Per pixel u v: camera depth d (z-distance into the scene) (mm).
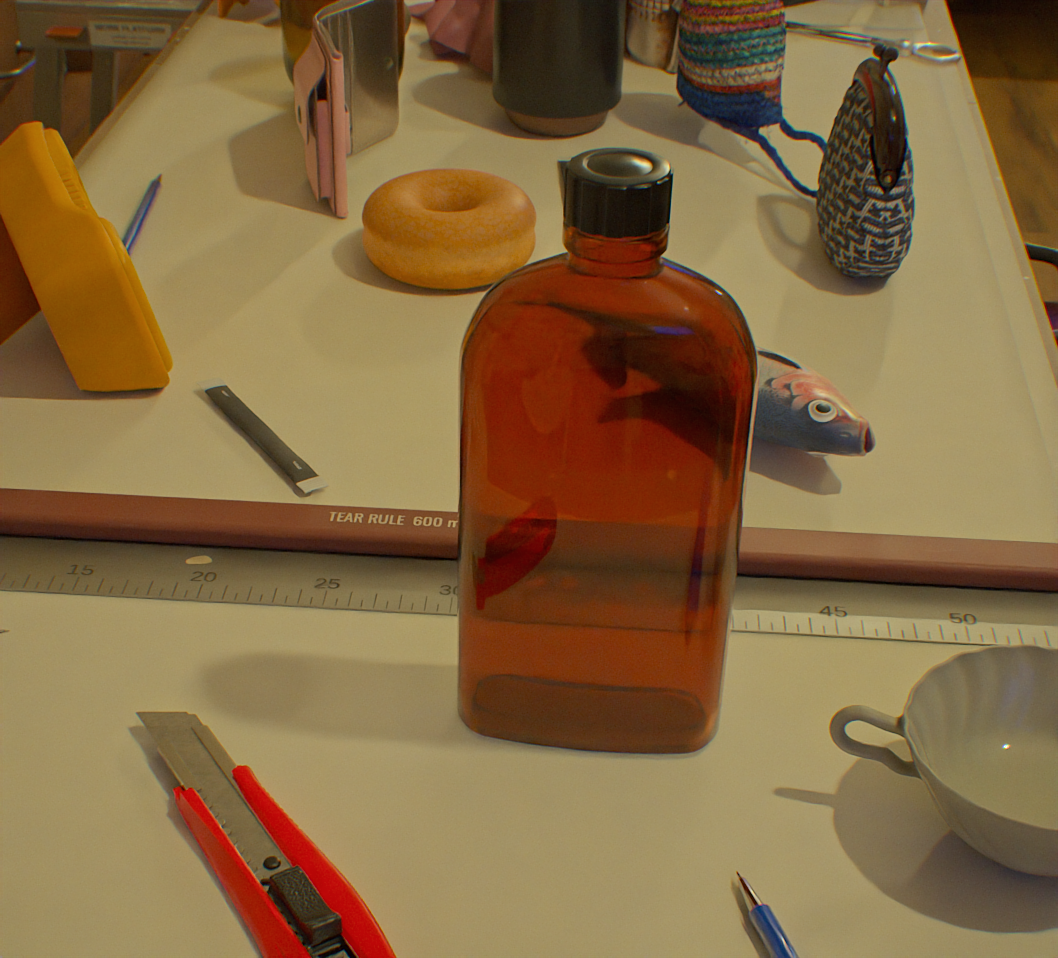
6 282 872
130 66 3392
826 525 756
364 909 554
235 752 631
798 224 1015
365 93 1083
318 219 1015
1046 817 596
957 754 611
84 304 800
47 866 583
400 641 686
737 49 1055
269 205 1031
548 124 1112
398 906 569
